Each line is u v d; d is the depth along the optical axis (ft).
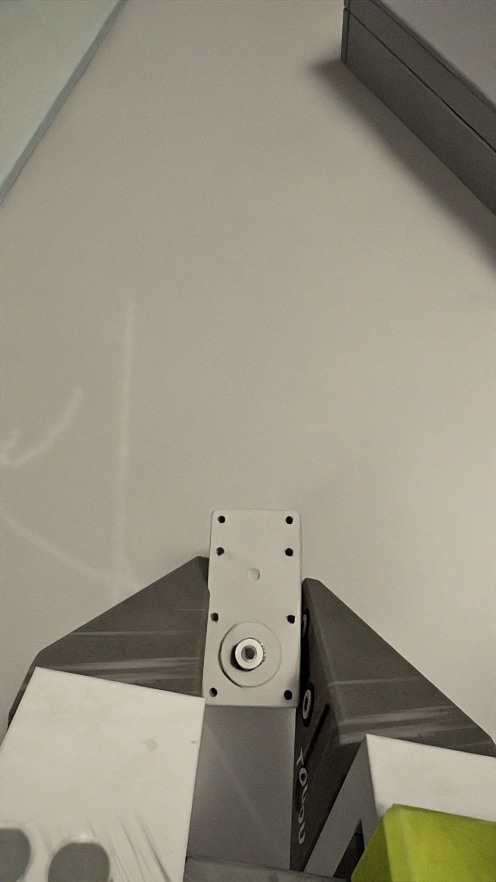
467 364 0.630
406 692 0.350
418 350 0.641
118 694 0.257
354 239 0.695
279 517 0.441
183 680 0.314
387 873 0.195
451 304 0.656
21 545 0.606
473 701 0.524
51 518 0.613
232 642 0.409
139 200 0.741
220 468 0.615
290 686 0.401
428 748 0.271
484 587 0.555
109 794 0.221
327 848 0.289
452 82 0.630
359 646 0.391
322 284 0.678
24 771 0.221
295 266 0.689
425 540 0.573
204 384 0.649
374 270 0.678
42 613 0.581
